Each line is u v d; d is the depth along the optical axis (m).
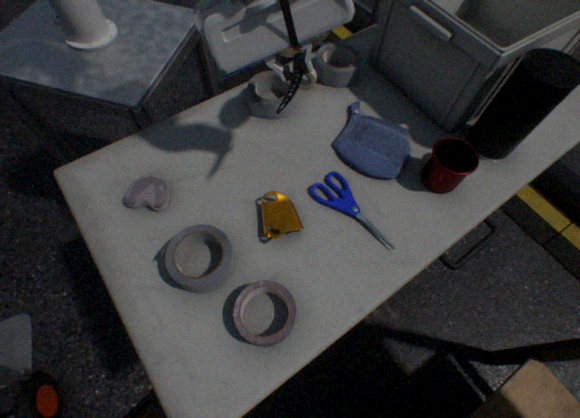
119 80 0.758
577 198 1.445
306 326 0.532
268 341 0.485
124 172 0.662
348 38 0.888
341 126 0.737
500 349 1.162
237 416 0.473
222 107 0.754
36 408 0.978
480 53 0.577
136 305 0.540
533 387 0.930
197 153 0.690
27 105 0.898
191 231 0.556
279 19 0.413
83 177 0.654
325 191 0.647
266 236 0.597
